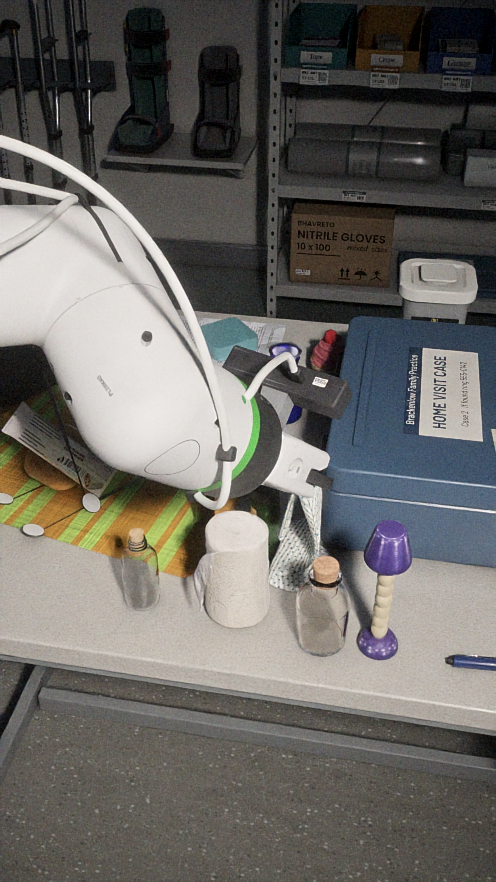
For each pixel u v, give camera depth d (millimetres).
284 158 3040
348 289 3020
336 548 1031
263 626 935
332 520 1000
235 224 3387
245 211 3348
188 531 1054
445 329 1203
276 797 1639
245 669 889
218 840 1572
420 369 1118
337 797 1639
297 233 2961
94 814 1613
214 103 3090
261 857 1547
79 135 3293
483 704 854
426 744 1730
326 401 774
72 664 928
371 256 2968
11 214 619
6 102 3271
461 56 2529
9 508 1089
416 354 1148
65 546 1036
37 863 1539
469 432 1007
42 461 1079
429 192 2774
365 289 3019
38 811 1618
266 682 885
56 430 1065
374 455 973
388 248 2943
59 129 3156
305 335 1439
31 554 1025
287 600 965
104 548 1030
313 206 2973
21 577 995
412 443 991
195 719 1568
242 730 1552
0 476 1140
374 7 2764
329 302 3242
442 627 933
